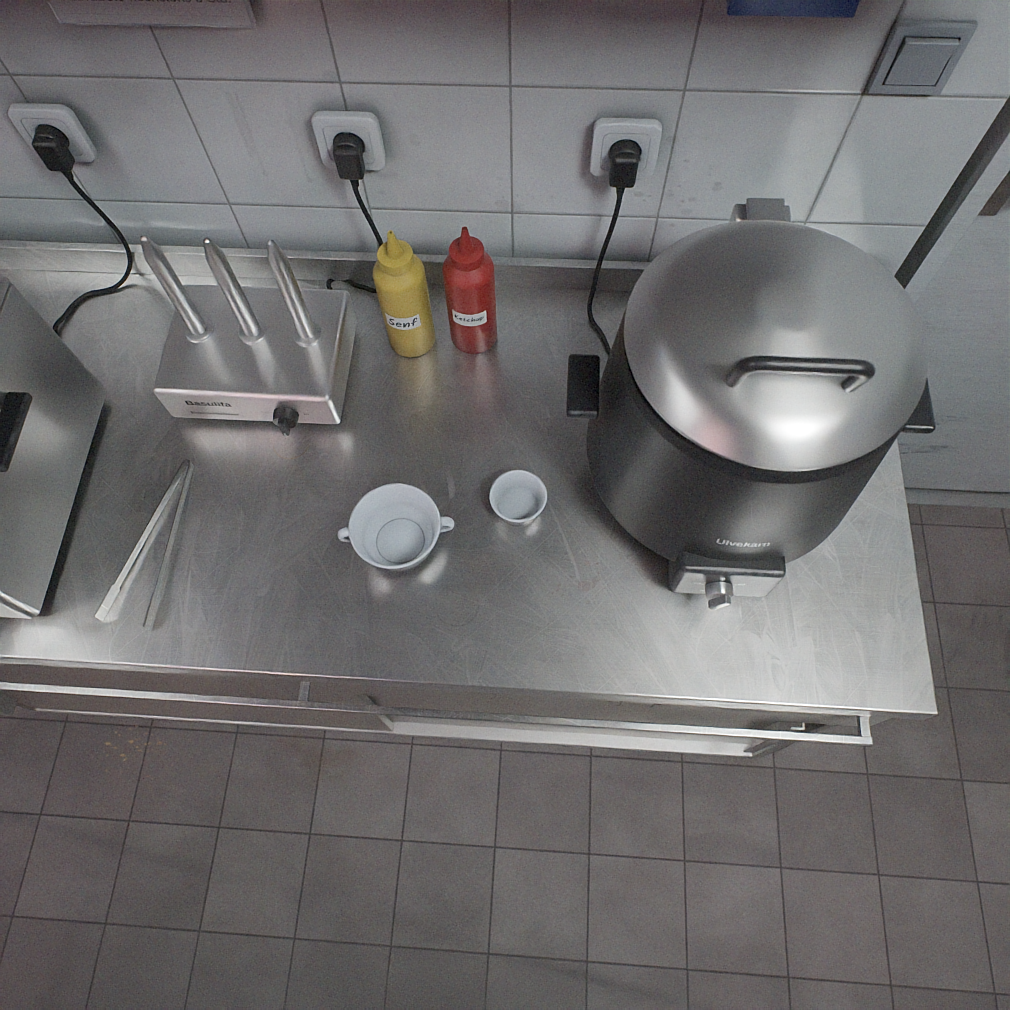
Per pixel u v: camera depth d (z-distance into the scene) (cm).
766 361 67.7
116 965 164.5
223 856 172.2
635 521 93.2
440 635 100.2
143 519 107.7
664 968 161.6
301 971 163.2
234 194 111.9
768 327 74.0
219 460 110.9
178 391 105.7
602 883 168.1
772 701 95.9
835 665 97.4
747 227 81.3
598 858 170.0
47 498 101.3
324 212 113.9
